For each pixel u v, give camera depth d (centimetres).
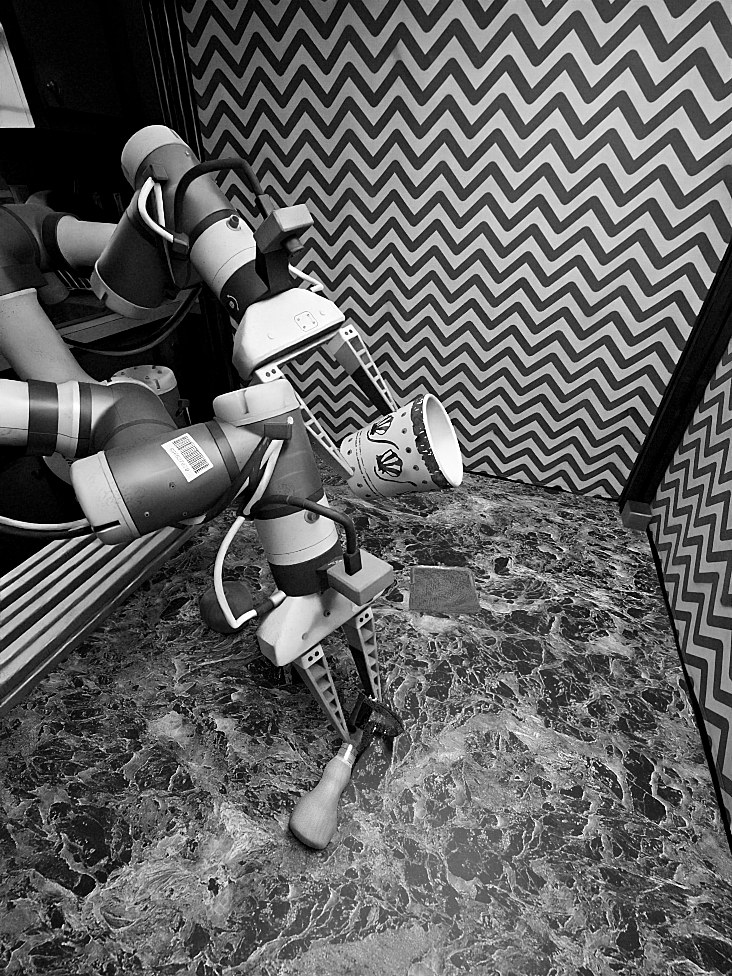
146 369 67.8
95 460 28.2
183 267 43.8
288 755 46.2
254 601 62.9
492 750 47.1
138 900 36.7
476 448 89.8
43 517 133.1
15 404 31.4
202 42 67.6
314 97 66.6
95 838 40.0
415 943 35.0
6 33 119.1
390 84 63.0
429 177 67.3
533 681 53.8
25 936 34.8
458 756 46.5
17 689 49.7
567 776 45.2
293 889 37.5
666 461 73.9
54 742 46.7
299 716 49.6
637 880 38.5
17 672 49.1
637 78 54.7
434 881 38.1
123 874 38.0
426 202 69.1
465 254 71.1
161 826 40.9
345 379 90.2
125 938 34.8
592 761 46.4
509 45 56.7
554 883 38.2
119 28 144.0
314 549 34.9
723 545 53.6
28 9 120.9
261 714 49.7
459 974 33.7
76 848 39.4
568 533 77.0
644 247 63.6
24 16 120.4
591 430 79.8
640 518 76.7
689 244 61.3
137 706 50.1
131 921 35.6
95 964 33.6
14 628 53.6
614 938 35.5
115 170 187.7
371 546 73.0
